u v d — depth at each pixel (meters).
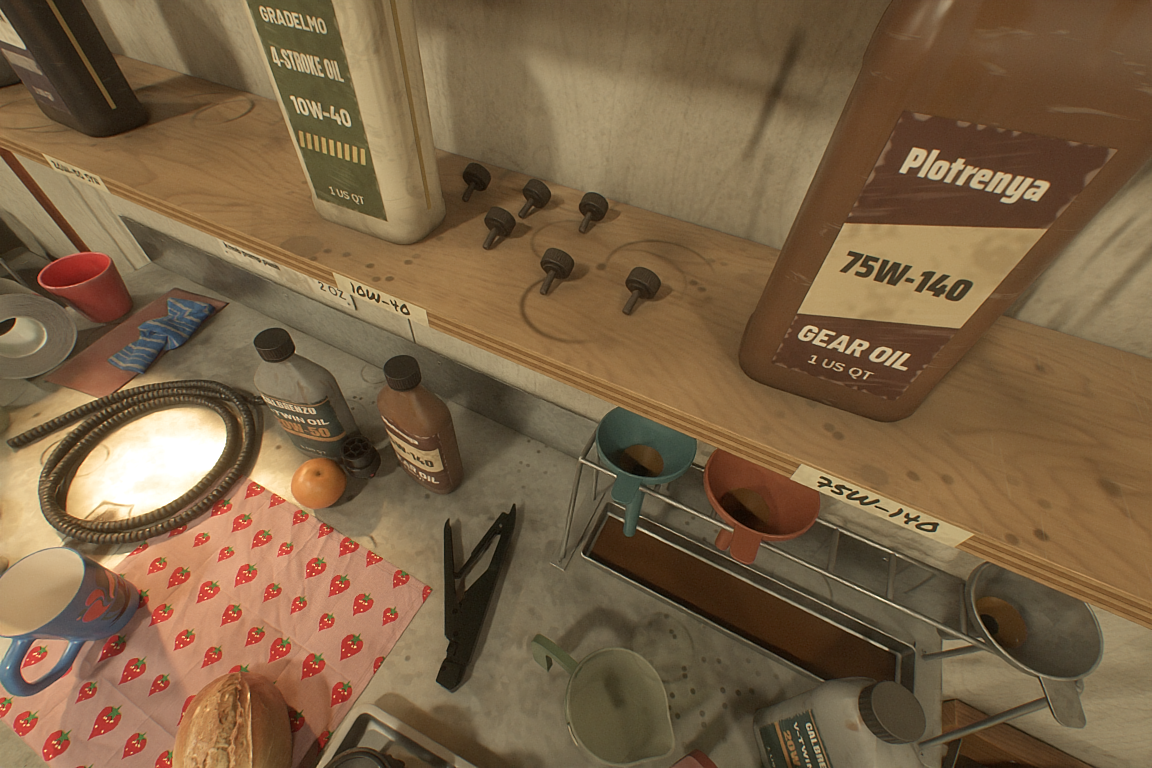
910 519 0.259
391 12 0.286
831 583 0.664
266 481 0.729
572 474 0.758
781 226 0.395
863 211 0.213
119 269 1.201
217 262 0.906
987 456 0.276
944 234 0.206
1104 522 0.252
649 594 0.635
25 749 1.221
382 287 0.352
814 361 0.275
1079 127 0.168
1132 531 0.250
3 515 0.680
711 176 0.394
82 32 0.438
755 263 0.389
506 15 0.385
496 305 0.344
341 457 0.735
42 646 0.578
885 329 0.246
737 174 0.384
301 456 0.759
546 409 0.721
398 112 0.318
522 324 0.332
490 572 0.634
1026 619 0.428
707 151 0.383
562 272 0.351
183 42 0.571
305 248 0.378
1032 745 0.699
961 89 0.173
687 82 0.358
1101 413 0.301
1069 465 0.275
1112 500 0.261
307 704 0.551
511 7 0.379
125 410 0.784
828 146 0.229
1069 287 0.333
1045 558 0.238
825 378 0.280
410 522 0.697
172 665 0.570
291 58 0.305
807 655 0.601
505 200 0.437
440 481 0.690
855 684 0.408
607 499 0.732
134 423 0.787
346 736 0.513
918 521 0.258
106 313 0.917
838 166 0.210
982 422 0.292
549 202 0.438
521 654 0.593
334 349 0.910
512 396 0.741
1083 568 0.236
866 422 0.289
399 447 0.674
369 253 0.378
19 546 0.653
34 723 0.528
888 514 0.264
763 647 0.605
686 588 0.648
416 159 0.349
